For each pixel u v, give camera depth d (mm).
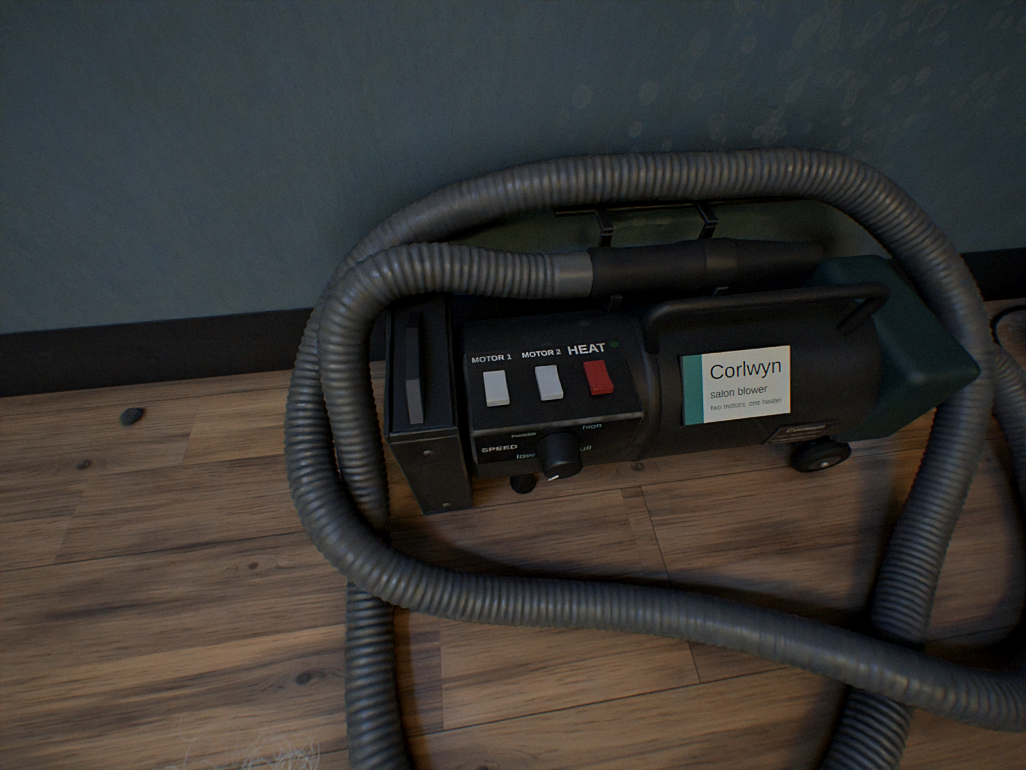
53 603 427
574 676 406
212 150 361
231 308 498
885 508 502
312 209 416
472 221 404
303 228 430
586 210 420
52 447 517
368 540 374
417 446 331
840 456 490
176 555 454
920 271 439
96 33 293
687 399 382
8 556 450
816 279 465
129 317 488
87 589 435
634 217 476
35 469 501
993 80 408
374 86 341
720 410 387
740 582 454
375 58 326
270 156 372
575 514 489
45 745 369
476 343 381
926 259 431
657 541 475
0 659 401
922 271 438
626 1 320
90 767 362
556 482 509
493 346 379
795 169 402
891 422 435
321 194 405
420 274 357
